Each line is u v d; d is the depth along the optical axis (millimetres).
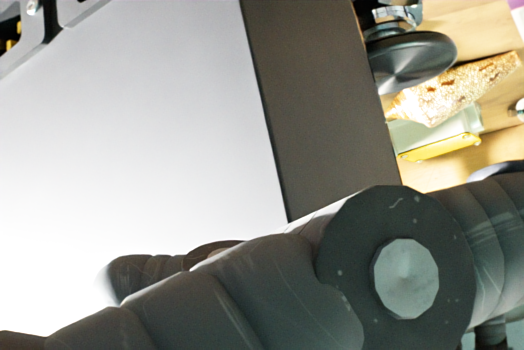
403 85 260
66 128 167
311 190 134
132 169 150
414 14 239
